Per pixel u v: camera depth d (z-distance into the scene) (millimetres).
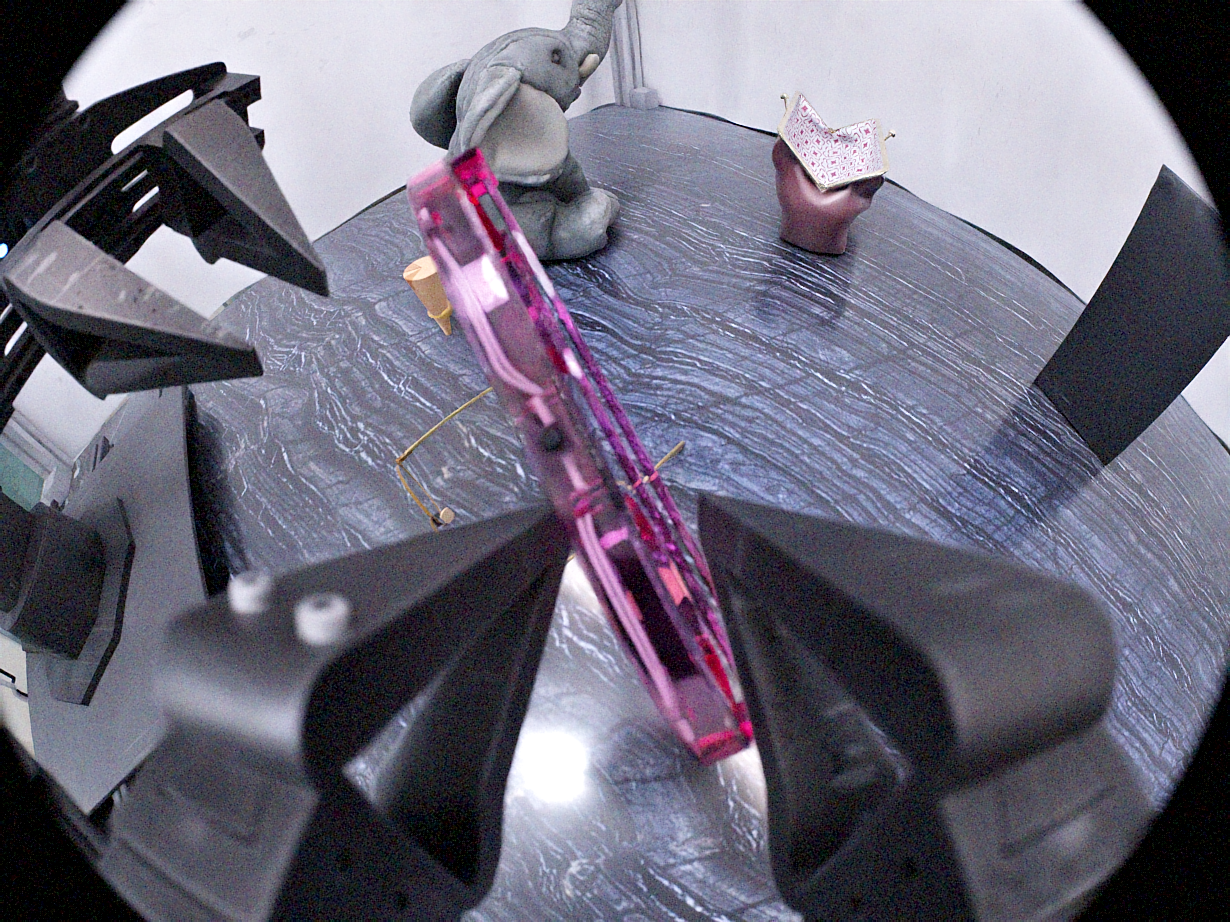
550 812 190
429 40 455
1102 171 239
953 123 358
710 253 410
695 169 520
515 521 74
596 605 249
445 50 479
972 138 352
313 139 459
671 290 383
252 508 309
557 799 193
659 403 318
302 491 312
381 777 51
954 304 351
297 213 516
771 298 368
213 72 88
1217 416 211
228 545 292
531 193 358
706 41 547
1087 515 225
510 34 269
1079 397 250
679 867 168
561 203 384
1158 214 119
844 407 301
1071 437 261
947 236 417
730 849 170
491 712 59
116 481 304
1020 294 357
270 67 342
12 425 267
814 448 286
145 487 292
